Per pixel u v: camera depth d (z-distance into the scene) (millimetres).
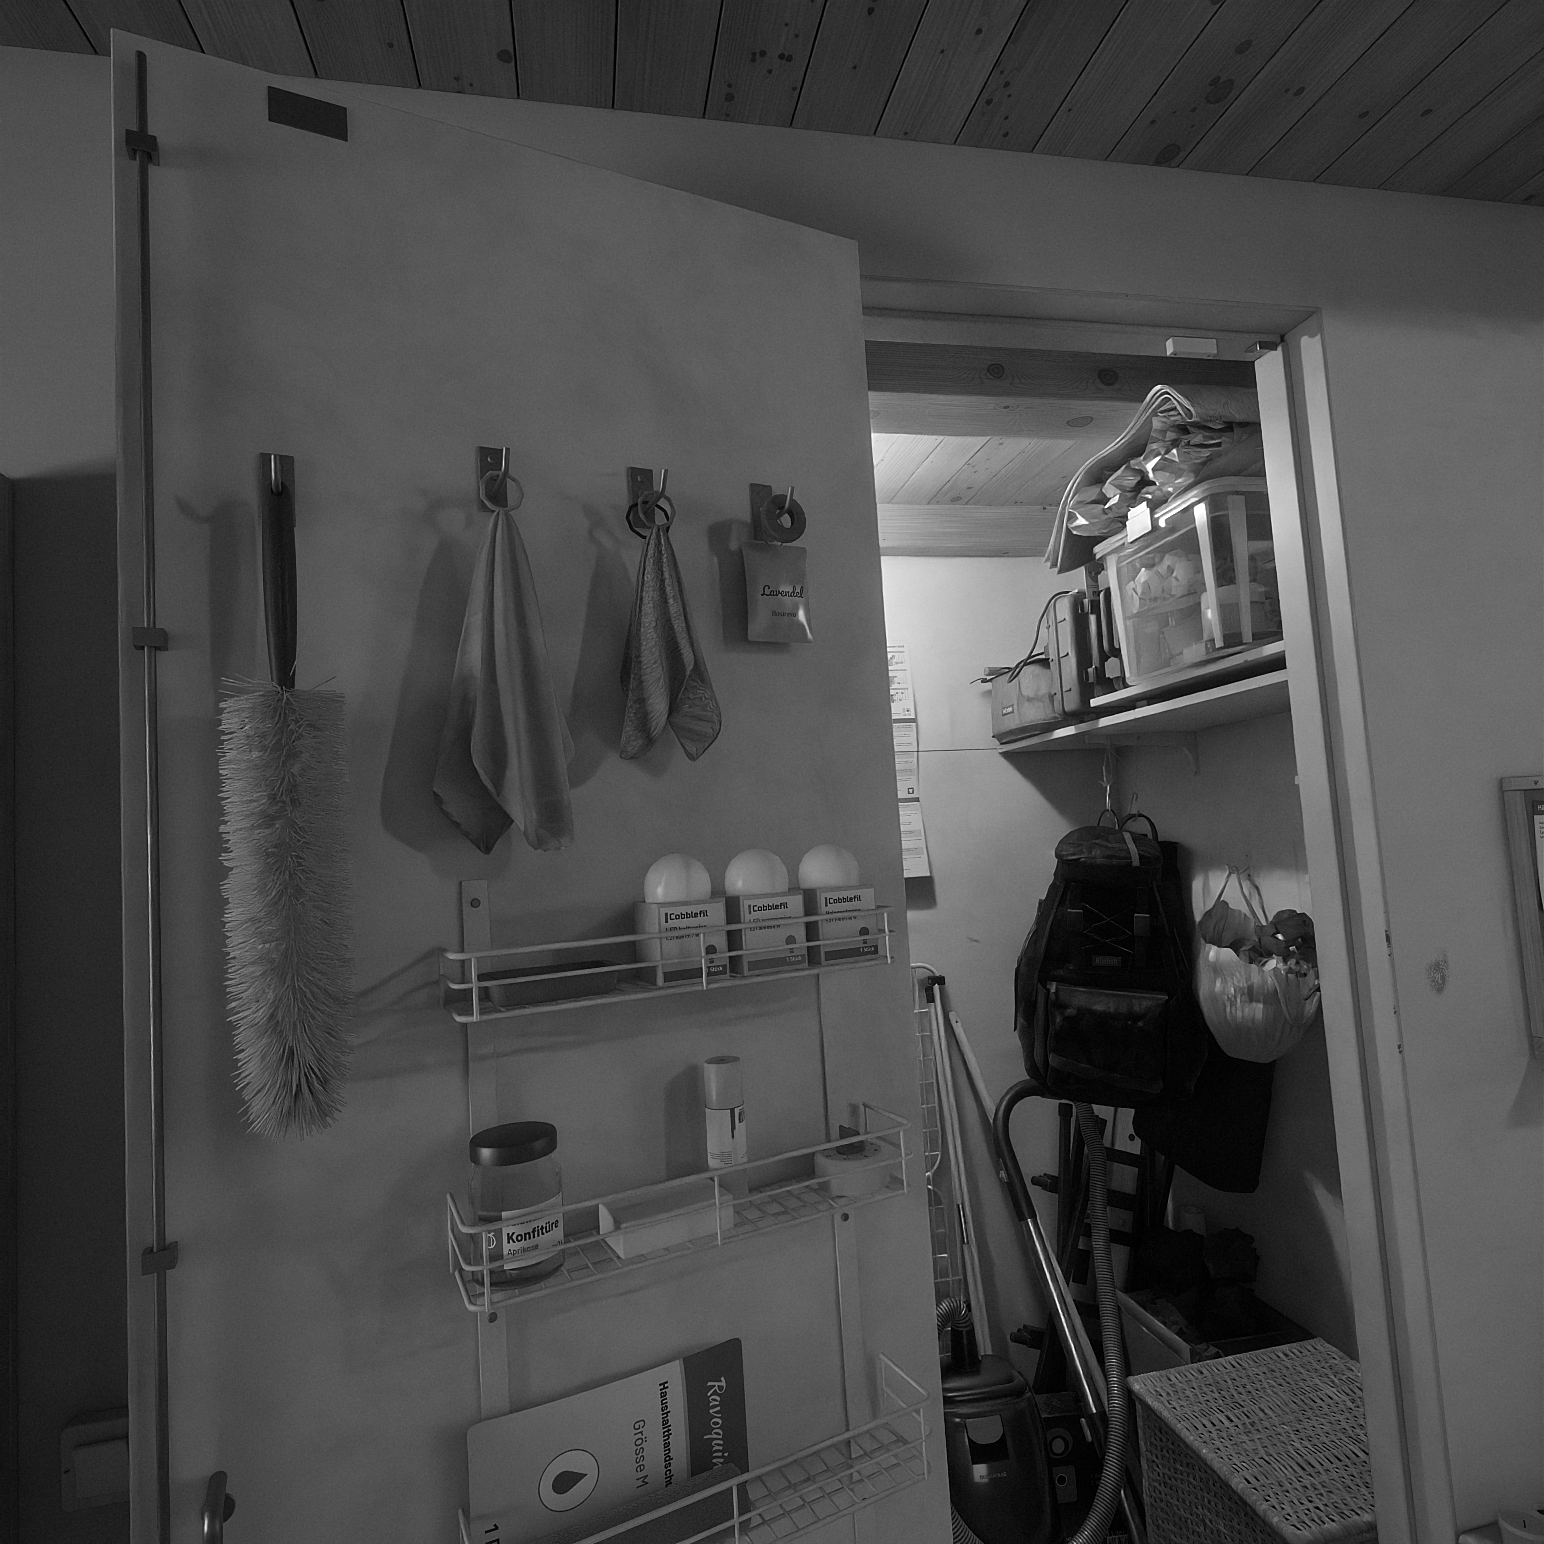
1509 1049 1214
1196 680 1682
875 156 1130
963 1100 2372
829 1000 923
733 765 903
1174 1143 2099
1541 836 1240
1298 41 1030
